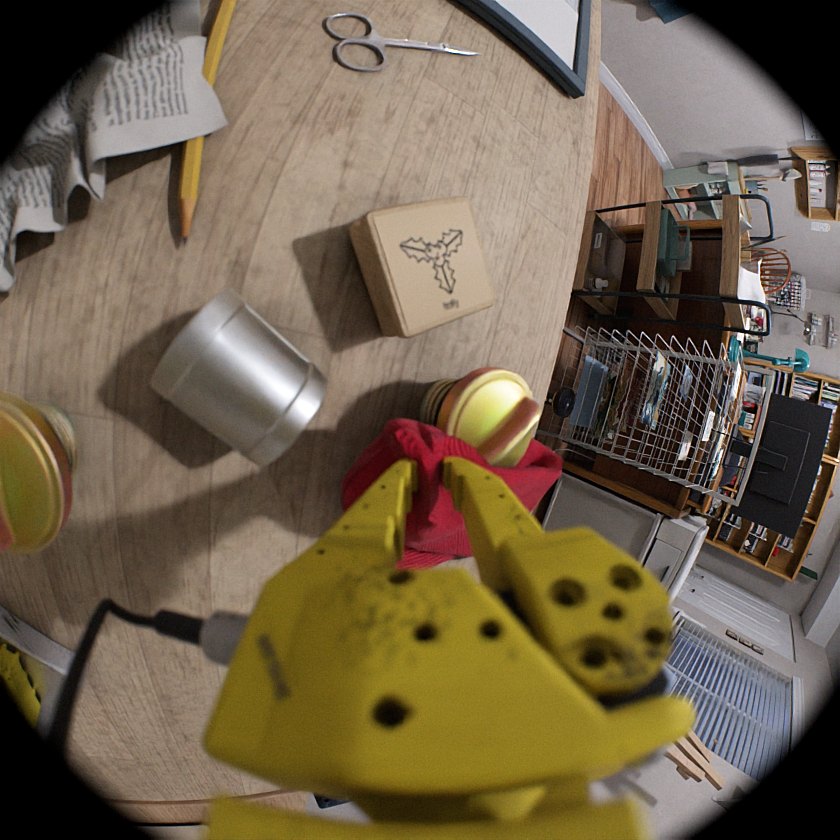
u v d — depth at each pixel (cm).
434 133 12.3
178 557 11.6
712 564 268.3
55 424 7.1
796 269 181.4
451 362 16.3
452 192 13.7
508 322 17.6
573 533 5.4
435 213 11.2
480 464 11.9
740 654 129.9
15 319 6.0
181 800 14.2
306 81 8.8
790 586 184.7
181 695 12.6
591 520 147.3
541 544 5.1
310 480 14.1
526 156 15.2
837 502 159.6
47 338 7.0
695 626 168.5
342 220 11.8
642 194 165.6
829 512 165.7
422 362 15.5
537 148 15.4
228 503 12.4
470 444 13.0
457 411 12.5
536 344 19.2
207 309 7.4
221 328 7.7
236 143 8.6
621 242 133.2
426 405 15.3
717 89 82.8
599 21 14.6
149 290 8.8
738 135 104.3
